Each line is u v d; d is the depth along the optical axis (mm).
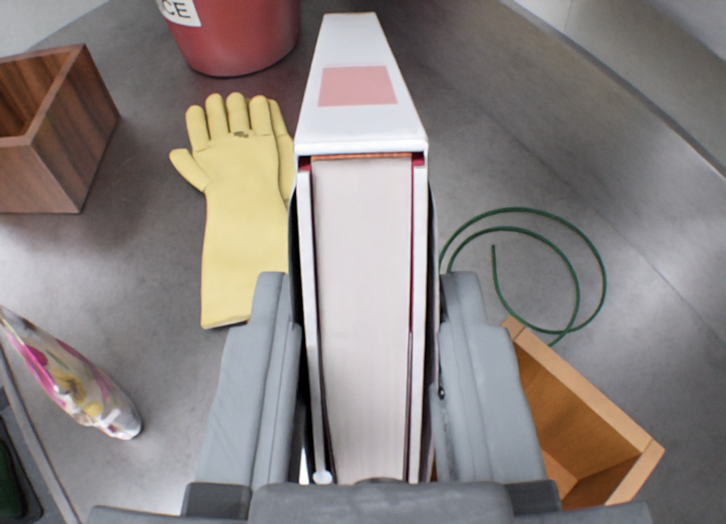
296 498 62
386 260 125
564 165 558
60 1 744
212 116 624
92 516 80
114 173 609
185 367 496
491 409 111
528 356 345
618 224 534
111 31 747
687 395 455
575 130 511
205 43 614
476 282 147
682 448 431
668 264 497
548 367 337
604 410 321
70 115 540
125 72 694
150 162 613
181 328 514
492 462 101
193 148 600
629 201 501
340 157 109
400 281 128
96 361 501
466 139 606
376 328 135
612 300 506
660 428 443
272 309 138
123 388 488
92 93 579
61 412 477
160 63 697
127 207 584
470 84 612
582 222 549
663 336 485
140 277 542
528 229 548
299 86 657
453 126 616
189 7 559
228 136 601
